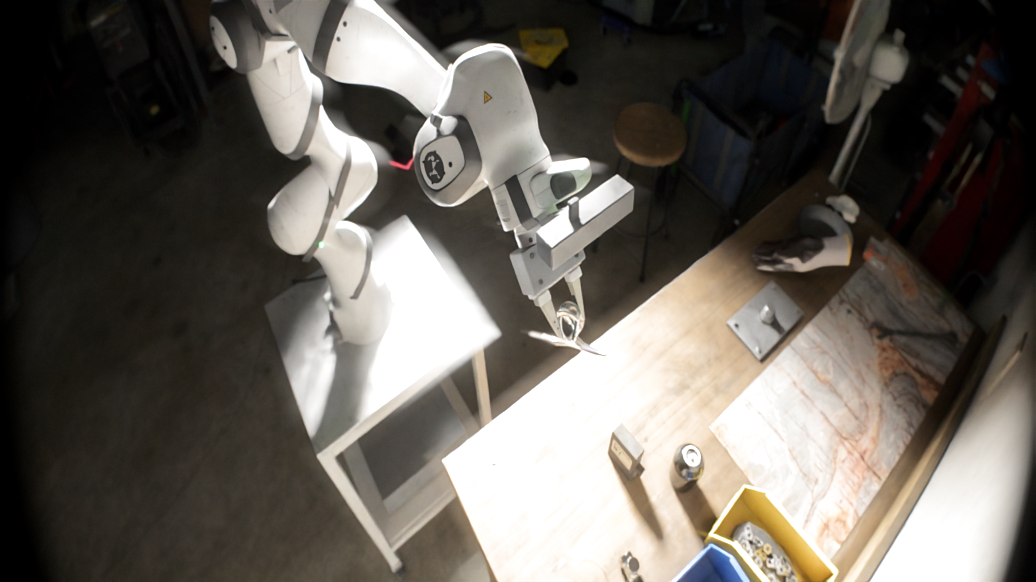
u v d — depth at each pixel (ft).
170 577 5.452
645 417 3.185
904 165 8.842
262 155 9.688
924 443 2.983
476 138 1.897
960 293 6.390
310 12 1.950
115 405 6.714
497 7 12.617
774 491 2.888
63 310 7.733
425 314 4.069
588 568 2.714
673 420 3.167
